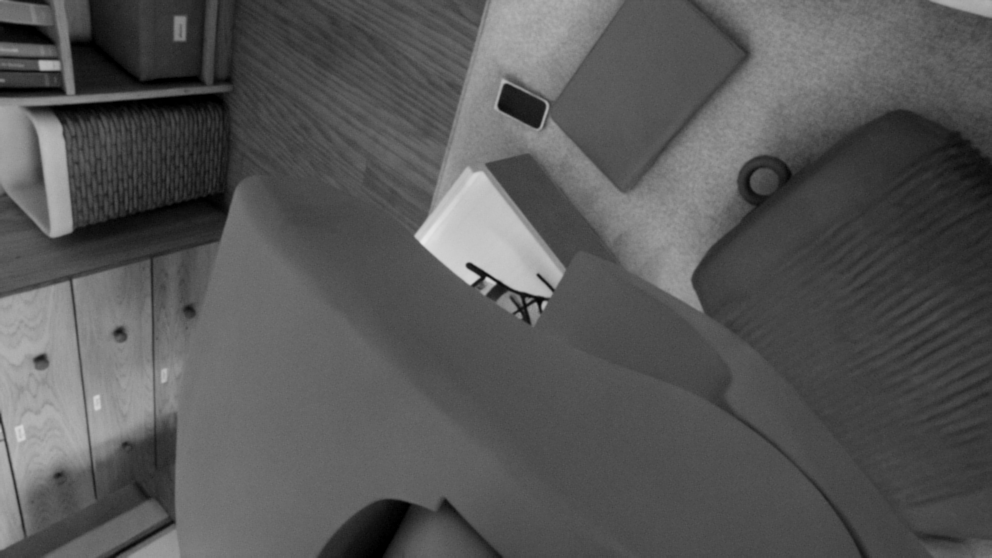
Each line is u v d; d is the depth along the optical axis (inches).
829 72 16.51
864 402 16.16
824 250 15.54
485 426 2.69
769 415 4.09
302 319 3.37
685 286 20.91
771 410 4.17
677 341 5.11
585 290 6.26
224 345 4.26
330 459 3.28
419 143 55.94
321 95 61.75
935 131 14.16
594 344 5.91
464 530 2.80
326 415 3.27
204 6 63.44
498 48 22.41
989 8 13.09
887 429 15.99
